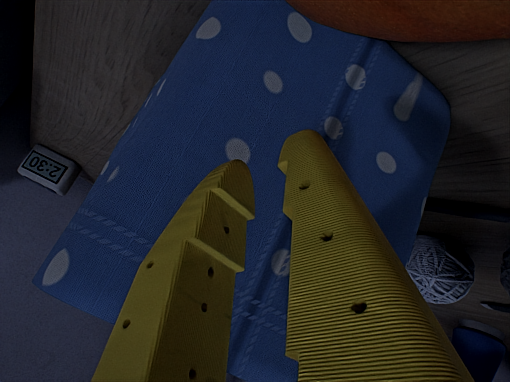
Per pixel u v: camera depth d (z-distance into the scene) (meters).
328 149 0.062
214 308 0.065
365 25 0.101
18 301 0.760
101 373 0.056
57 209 0.808
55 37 0.300
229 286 0.070
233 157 0.123
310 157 0.058
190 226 0.065
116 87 0.333
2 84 0.662
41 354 0.773
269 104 0.131
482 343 0.456
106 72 0.315
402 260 0.148
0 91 0.678
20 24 0.551
